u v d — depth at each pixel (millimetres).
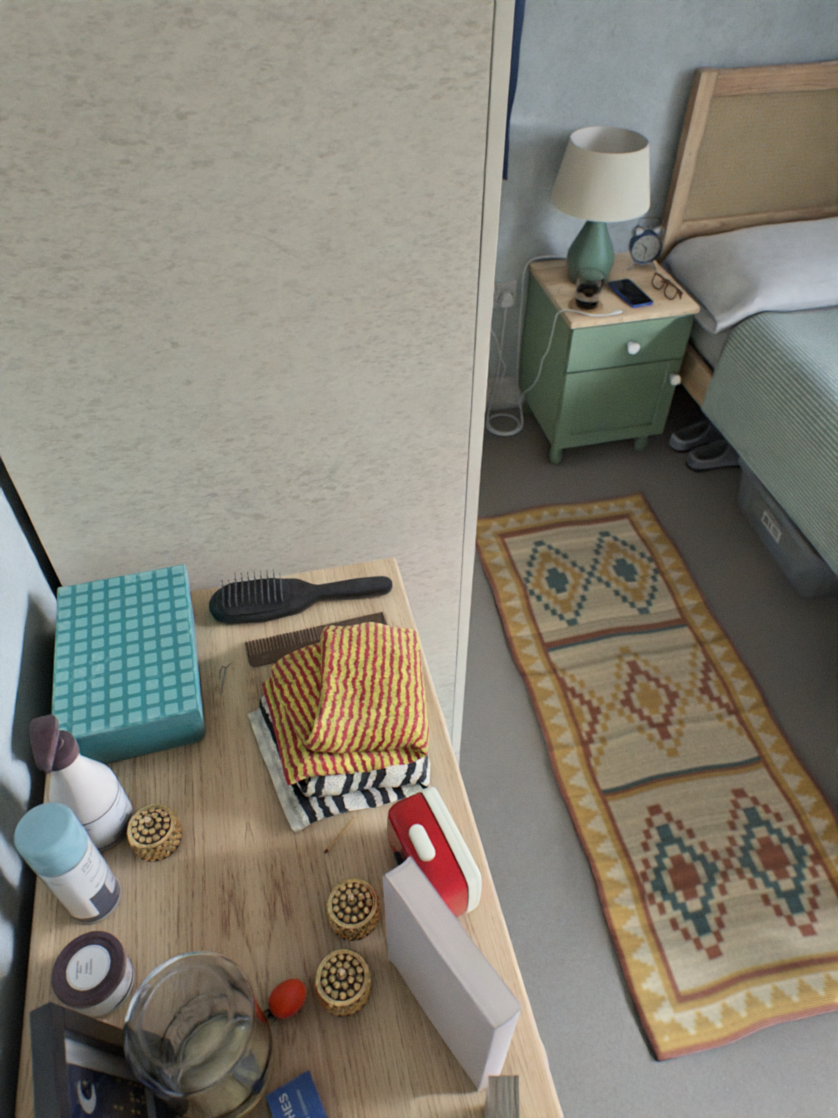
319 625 1008
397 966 721
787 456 2081
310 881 785
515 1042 691
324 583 1034
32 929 753
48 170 707
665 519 2531
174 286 806
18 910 776
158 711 839
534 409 2729
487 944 746
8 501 948
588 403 2513
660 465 2716
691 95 2272
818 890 1723
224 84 693
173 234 771
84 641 902
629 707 2038
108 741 836
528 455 2747
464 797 849
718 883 1732
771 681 2105
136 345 841
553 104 2231
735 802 1863
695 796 1873
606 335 2336
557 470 2693
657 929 1663
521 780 1902
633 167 2128
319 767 806
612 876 1738
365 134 749
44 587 1030
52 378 844
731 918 1682
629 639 2192
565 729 1990
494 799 1867
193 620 1001
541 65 2152
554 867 1758
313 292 846
